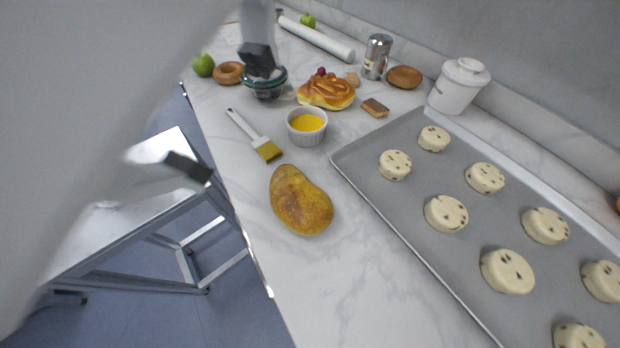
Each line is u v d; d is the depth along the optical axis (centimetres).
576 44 30.9
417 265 26.9
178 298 98.3
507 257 24.5
